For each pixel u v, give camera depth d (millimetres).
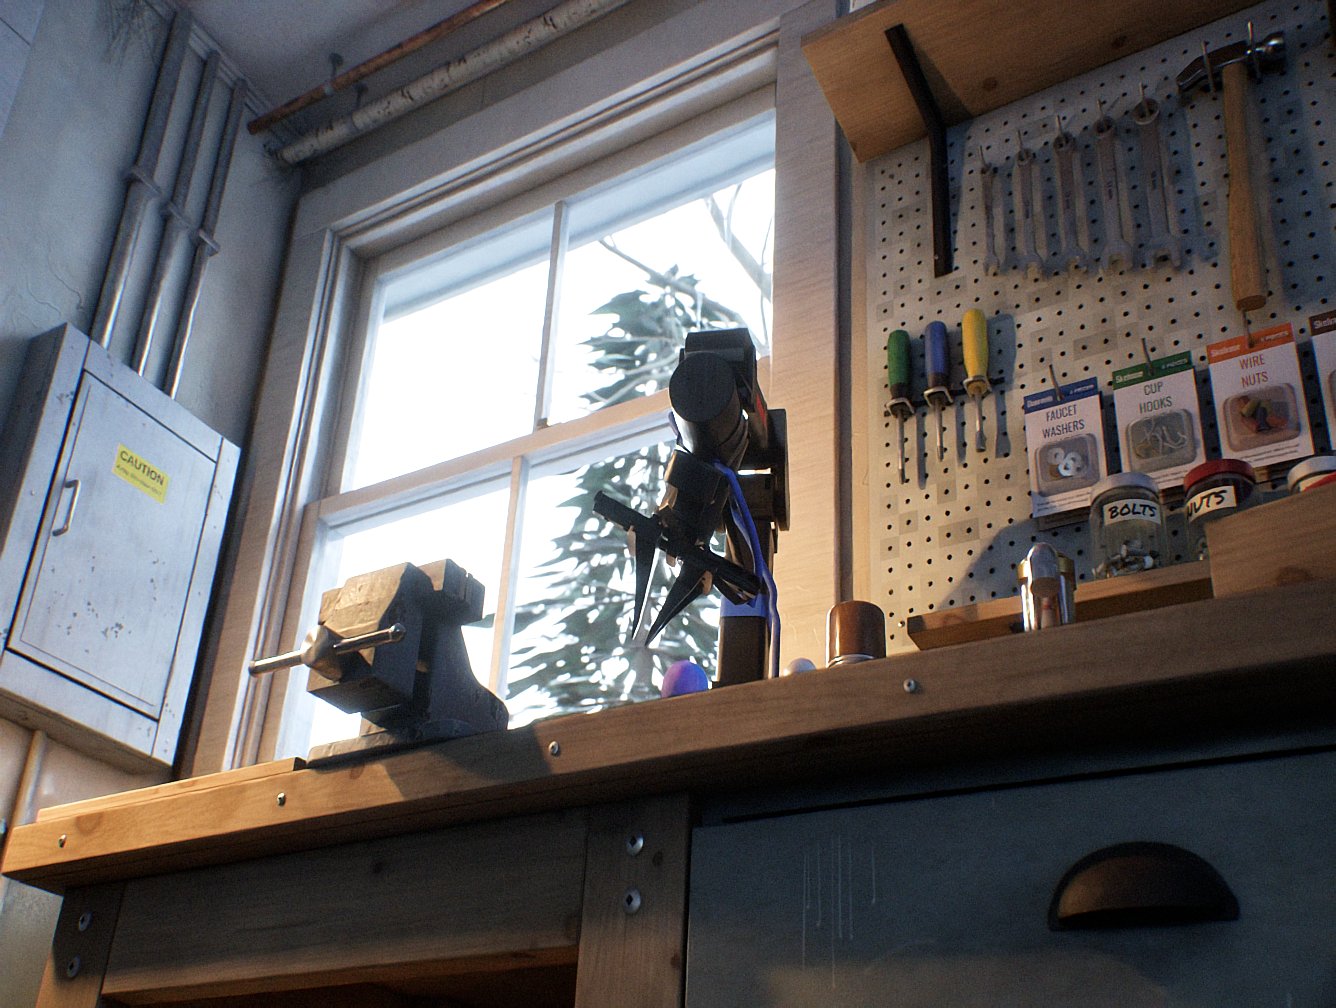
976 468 1563
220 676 2189
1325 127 1493
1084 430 1471
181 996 1147
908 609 1540
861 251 1819
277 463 2333
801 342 1788
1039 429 1500
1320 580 701
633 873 917
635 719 904
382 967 1010
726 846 885
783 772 880
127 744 2003
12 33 2035
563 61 2364
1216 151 1555
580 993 904
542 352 2222
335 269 2530
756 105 2162
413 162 2462
